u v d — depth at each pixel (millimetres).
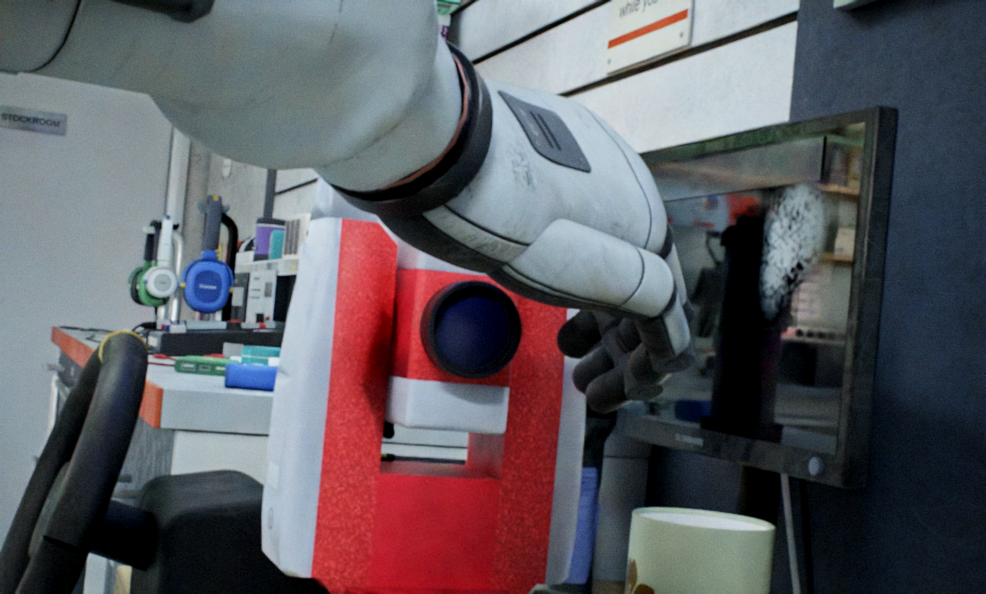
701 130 1371
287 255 2685
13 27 327
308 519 727
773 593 1170
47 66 343
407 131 440
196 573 846
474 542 758
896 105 1071
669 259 589
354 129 401
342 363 733
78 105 4491
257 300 2797
